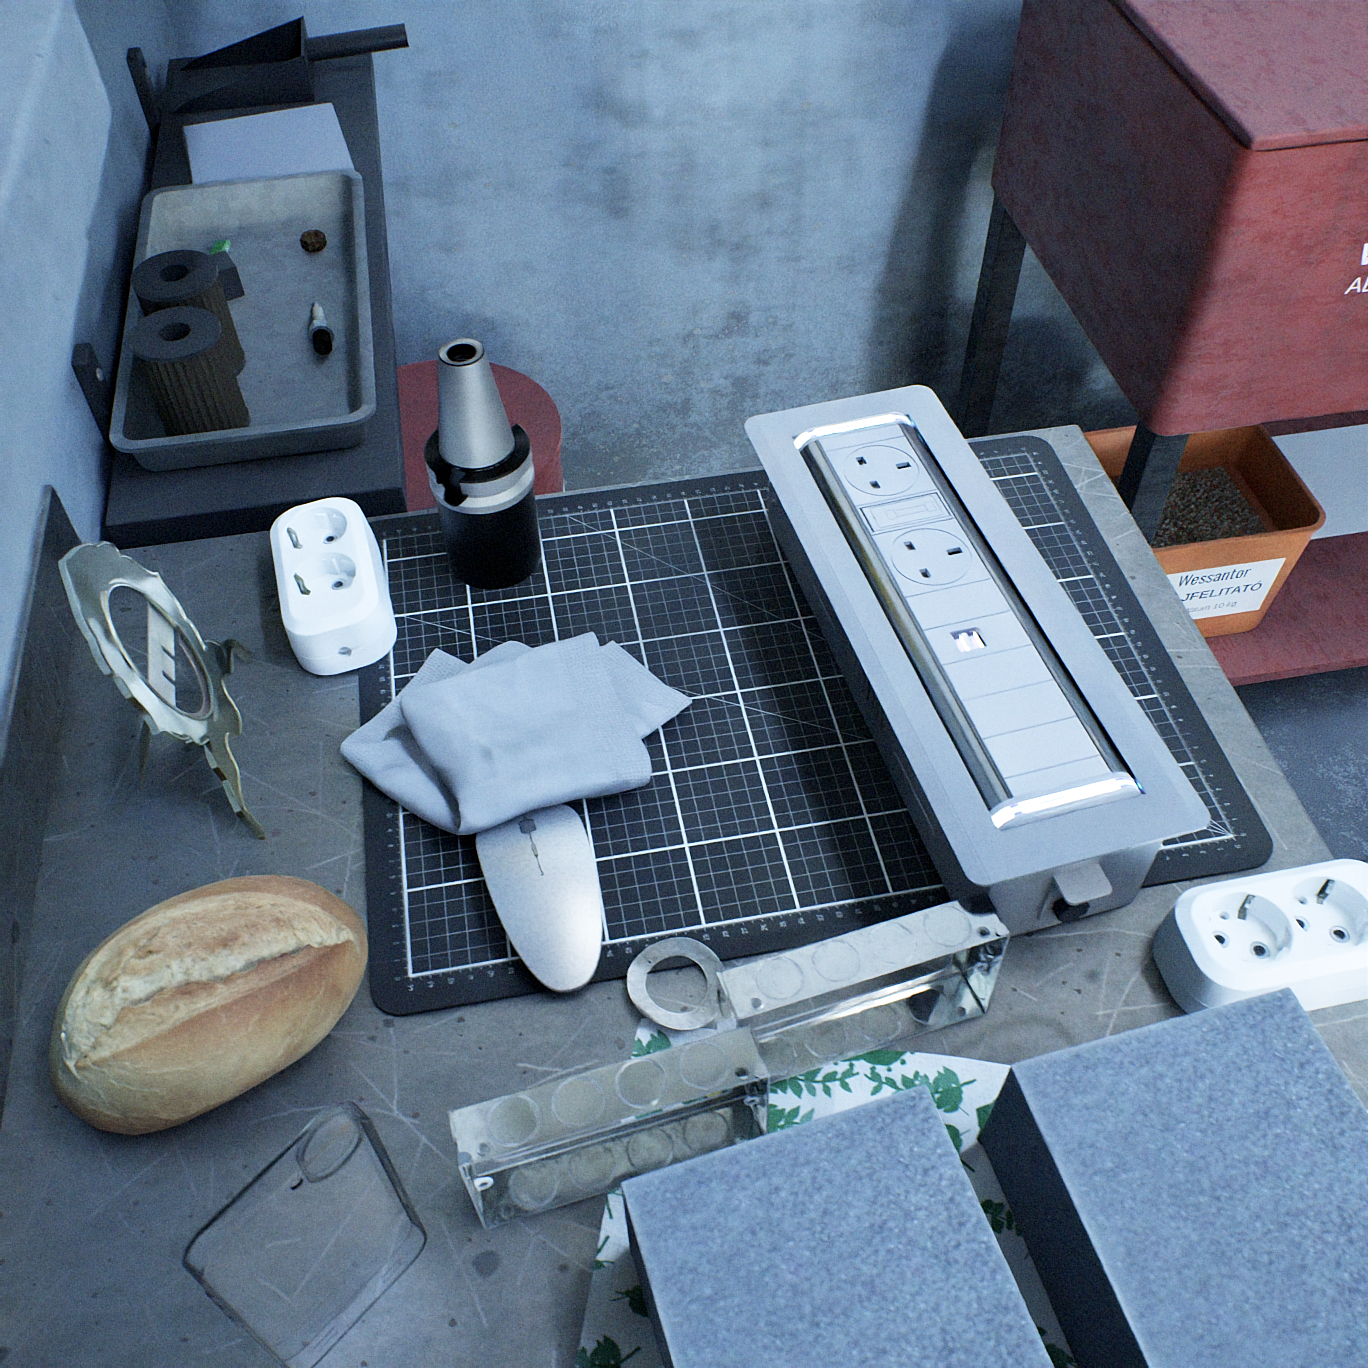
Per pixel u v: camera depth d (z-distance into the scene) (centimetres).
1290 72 117.9
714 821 72.2
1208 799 72.9
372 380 97.2
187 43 150.4
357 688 79.0
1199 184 119.9
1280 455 170.7
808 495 77.0
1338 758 186.8
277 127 127.2
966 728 65.4
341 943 62.7
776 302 191.5
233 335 101.7
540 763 70.6
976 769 64.1
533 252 178.3
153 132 130.4
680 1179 52.0
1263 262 121.1
